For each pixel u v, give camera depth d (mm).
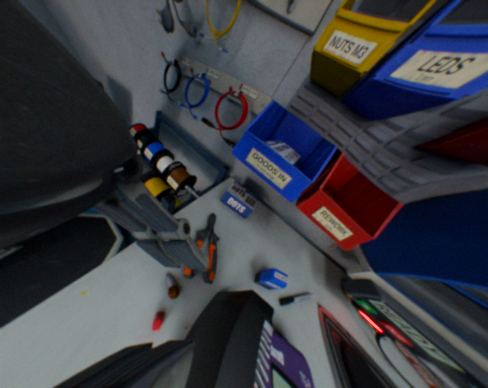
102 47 696
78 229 556
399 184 288
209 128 539
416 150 251
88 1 594
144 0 443
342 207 296
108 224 625
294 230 532
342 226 188
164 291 186
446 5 142
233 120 473
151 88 623
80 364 134
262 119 232
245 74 379
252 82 382
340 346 255
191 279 224
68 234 536
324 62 182
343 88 218
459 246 219
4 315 417
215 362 92
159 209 63
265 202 549
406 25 137
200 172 674
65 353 135
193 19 376
